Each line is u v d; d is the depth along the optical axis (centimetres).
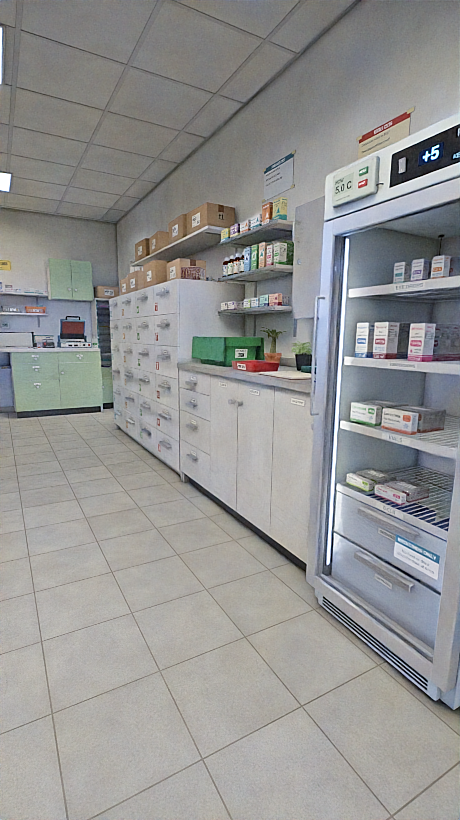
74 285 566.9
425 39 173.2
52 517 249.9
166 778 103.5
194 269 297.4
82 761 107.4
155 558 205.4
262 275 268.5
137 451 393.4
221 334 309.1
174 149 363.2
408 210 115.0
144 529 235.9
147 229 491.7
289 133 253.7
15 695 126.8
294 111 248.1
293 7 205.0
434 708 124.0
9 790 100.4
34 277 568.3
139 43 231.1
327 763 107.6
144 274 376.0
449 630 114.4
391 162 118.3
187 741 113.0
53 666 138.0
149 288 336.7
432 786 102.4
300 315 216.4
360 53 202.7
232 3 202.9
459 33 161.0
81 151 369.4
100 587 181.4
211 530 235.6
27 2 203.8
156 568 196.6
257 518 217.0
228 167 319.4
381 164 121.5
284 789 101.3
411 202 114.0
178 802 98.3
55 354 542.2
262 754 109.8
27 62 248.9
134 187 458.1
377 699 126.9
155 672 136.0
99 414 572.8
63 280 559.2
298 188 250.5
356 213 131.2
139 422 392.5
